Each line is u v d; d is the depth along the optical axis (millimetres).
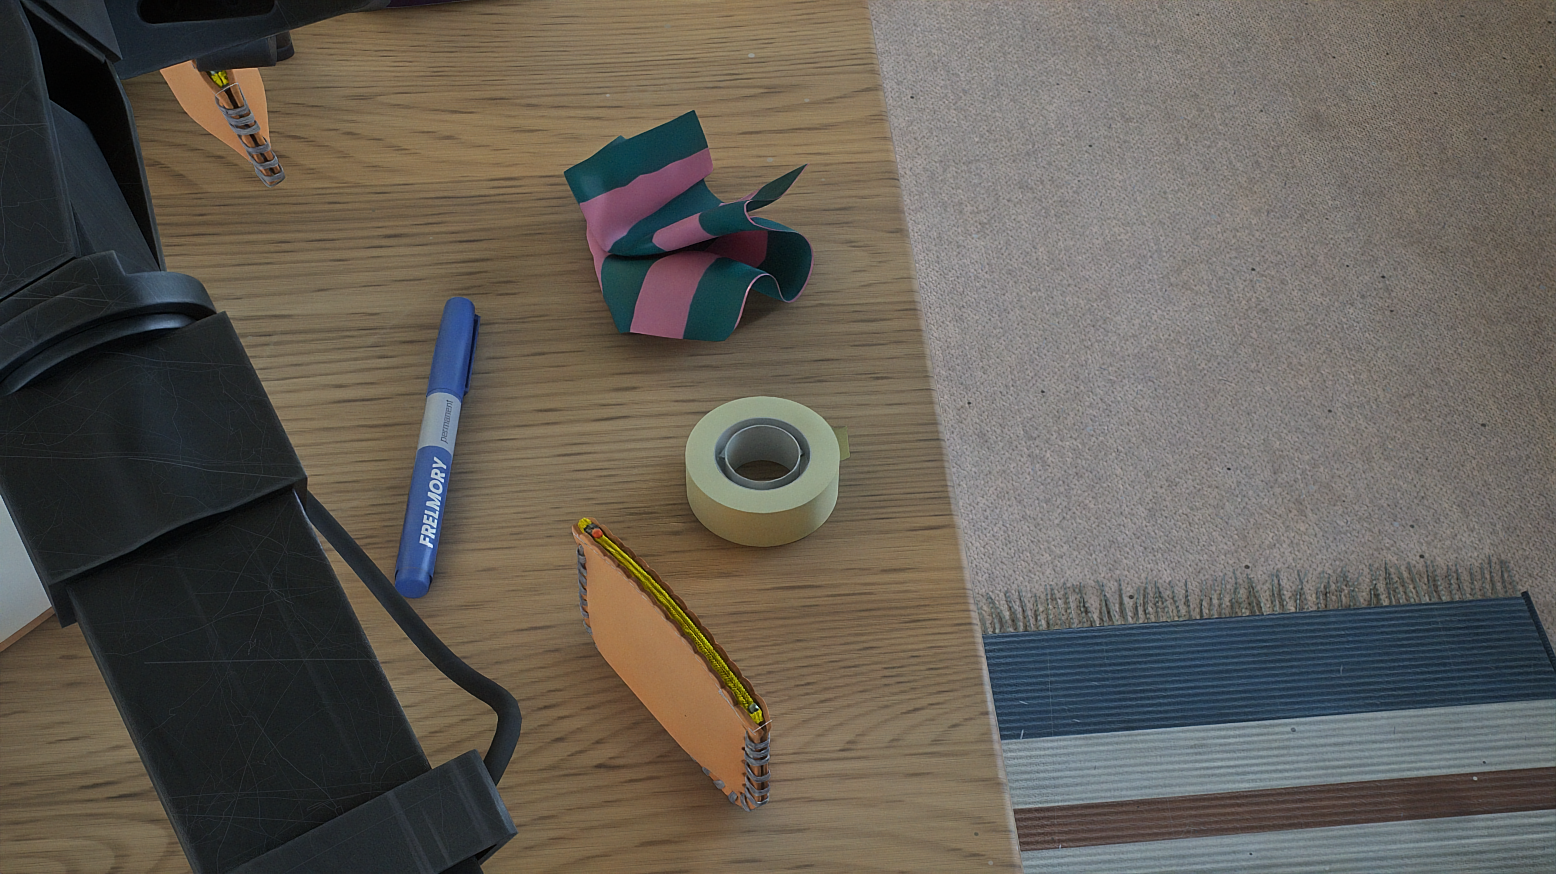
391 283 836
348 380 801
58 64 388
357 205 865
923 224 1959
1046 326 1874
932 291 1901
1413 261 1934
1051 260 1929
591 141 893
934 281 1910
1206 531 1721
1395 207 1981
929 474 773
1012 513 1732
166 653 346
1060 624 1654
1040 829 1530
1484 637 1647
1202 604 1669
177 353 361
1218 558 1703
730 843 671
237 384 361
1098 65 2116
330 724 348
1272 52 2132
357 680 351
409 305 828
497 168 881
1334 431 1795
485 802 345
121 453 351
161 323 359
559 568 743
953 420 1799
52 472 349
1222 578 1690
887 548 750
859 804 681
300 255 846
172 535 351
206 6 509
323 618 354
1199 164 2019
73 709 702
